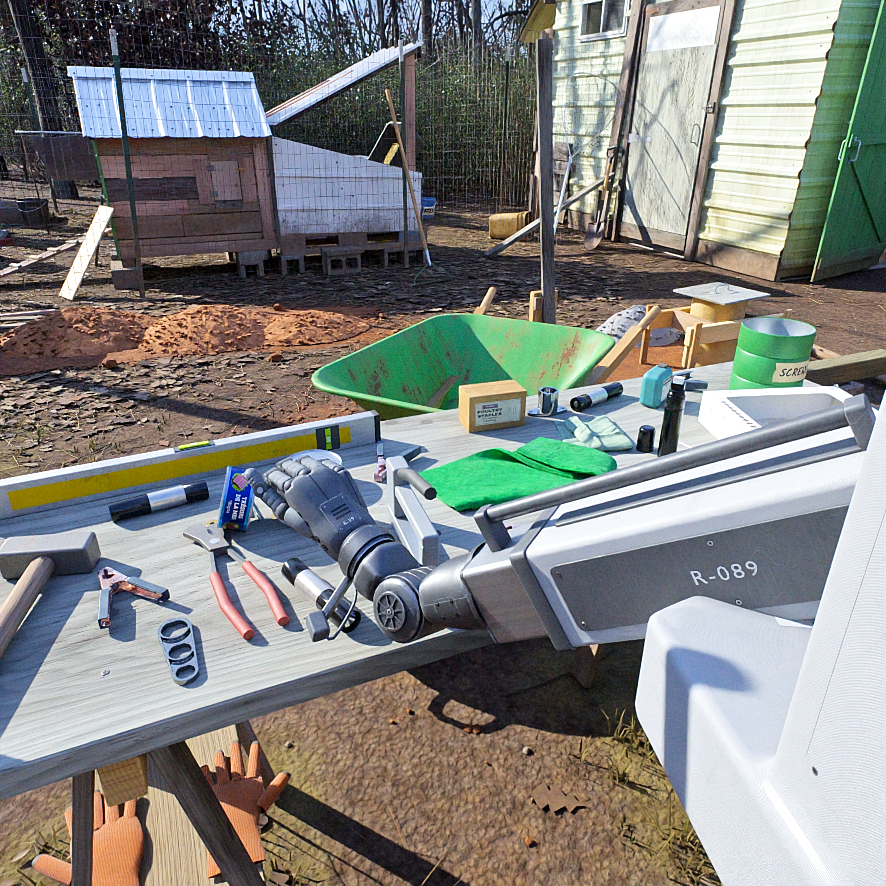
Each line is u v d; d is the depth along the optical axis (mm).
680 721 425
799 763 328
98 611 774
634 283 5528
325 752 1532
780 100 5252
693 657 427
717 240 6029
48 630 776
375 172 5821
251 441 1098
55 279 5597
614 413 1317
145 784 725
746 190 5697
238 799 1122
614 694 1682
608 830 1372
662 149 6391
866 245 5658
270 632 770
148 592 825
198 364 3817
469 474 1081
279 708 713
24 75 8273
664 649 441
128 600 821
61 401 3291
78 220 8413
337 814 1402
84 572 864
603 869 1304
